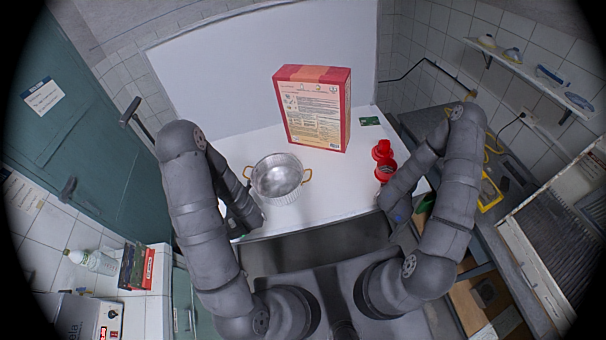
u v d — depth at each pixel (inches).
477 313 34.52
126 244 27.01
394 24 63.81
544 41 21.69
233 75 38.81
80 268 24.97
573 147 21.52
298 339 15.07
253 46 35.43
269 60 38.38
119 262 27.84
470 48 39.84
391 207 24.57
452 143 15.43
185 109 41.21
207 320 32.98
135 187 52.23
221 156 17.10
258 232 33.15
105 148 42.00
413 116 47.07
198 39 31.34
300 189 35.34
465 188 13.00
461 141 14.58
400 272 14.12
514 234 22.51
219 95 41.25
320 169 40.28
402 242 57.64
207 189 12.66
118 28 39.69
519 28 25.34
